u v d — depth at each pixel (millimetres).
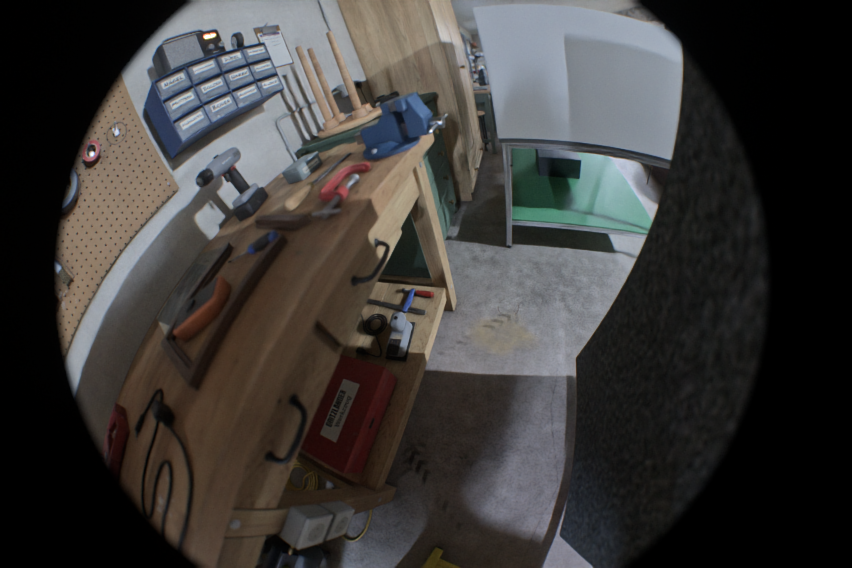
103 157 193
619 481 241
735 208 84
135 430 188
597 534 201
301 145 959
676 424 159
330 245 350
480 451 781
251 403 216
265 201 643
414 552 526
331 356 414
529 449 725
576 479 435
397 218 638
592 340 597
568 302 1090
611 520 191
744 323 75
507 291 1245
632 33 278
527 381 916
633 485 193
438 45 986
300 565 400
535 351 991
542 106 734
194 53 282
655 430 204
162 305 467
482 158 2394
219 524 119
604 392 450
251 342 263
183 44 227
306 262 339
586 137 747
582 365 654
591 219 1109
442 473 756
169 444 171
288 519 253
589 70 515
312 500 357
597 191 1253
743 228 76
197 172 541
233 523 159
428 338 971
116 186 267
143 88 227
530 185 1451
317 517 279
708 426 93
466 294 1307
